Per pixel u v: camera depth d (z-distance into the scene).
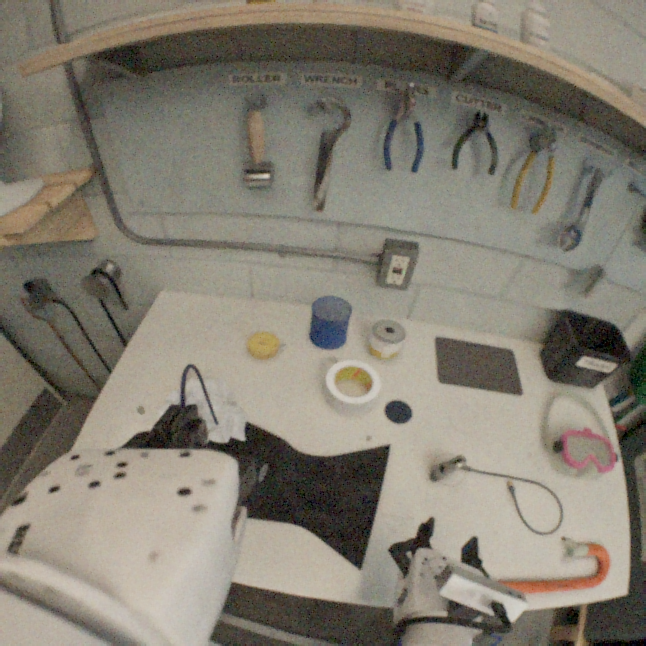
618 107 0.180
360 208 0.626
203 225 0.761
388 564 0.528
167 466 0.152
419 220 0.613
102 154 0.629
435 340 0.807
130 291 1.012
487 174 0.489
